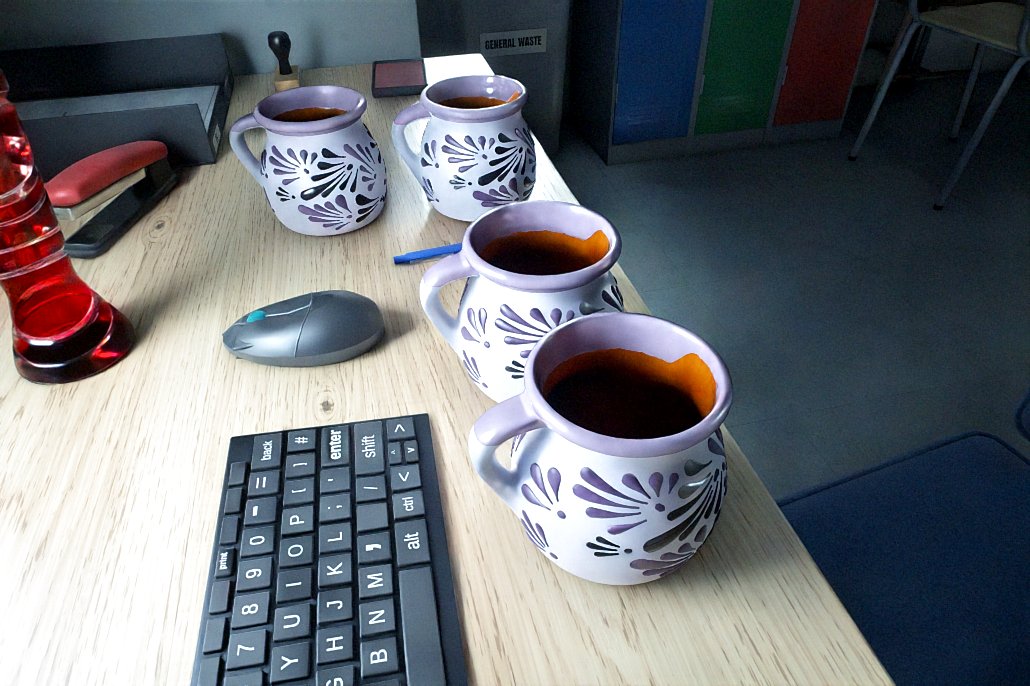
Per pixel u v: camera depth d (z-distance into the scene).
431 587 0.324
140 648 0.310
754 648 0.304
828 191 2.209
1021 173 2.281
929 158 2.382
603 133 2.364
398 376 0.448
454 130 0.553
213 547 0.341
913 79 2.852
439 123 0.558
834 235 1.999
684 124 2.353
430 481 0.376
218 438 0.408
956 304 1.730
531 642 0.308
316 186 0.548
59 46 0.825
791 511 0.702
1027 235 1.978
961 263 1.873
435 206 0.603
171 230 0.601
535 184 0.656
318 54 0.952
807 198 2.175
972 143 1.980
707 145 2.430
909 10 2.099
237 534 0.345
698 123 2.363
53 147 0.660
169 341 0.481
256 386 0.443
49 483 0.384
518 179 0.578
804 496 0.724
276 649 0.299
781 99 2.380
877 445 1.374
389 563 0.336
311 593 0.321
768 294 1.779
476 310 0.391
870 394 1.486
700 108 2.330
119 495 0.377
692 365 0.318
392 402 0.429
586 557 0.304
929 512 0.691
